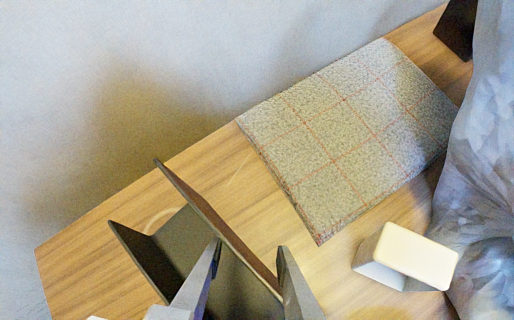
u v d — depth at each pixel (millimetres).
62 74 231
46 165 297
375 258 166
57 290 272
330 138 285
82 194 373
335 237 257
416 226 248
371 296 231
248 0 279
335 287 240
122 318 253
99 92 270
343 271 244
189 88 337
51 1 178
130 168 390
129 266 273
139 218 292
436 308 217
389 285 230
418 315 218
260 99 429
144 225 288
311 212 258
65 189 345
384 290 232
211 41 299
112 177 383
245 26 306
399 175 258
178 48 283
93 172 353
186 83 328
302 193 266
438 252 160
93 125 297
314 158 279
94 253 283
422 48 326
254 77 383
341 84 308
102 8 207
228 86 370
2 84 200
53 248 292
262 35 329
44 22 187
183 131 393
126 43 246
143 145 369
